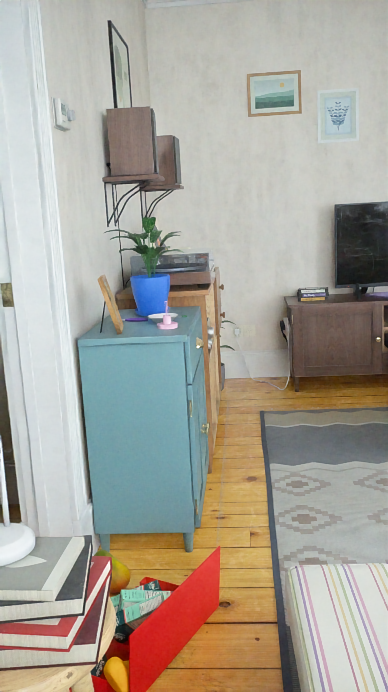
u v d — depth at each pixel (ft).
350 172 14.092
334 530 7.702
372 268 13.680
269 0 13.523
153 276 8.382
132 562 7.270
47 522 6.726
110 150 8.907
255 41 13.700
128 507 7.308
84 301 7.650
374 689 3.272
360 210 13.463
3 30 5.826
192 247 14.653
